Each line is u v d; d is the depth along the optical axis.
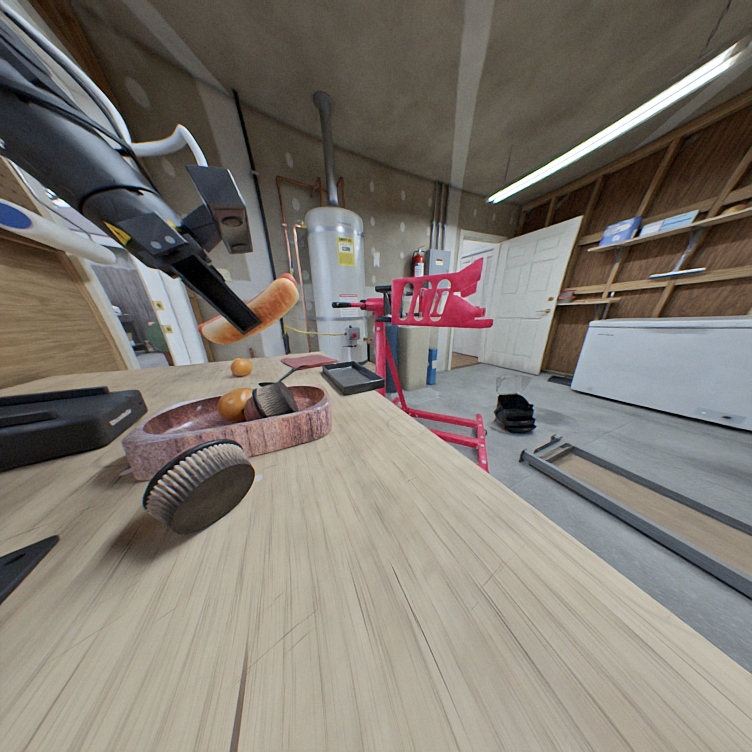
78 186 0.195
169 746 0.115
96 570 0.176
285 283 0.254
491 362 3.903
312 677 0.122
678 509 1.237
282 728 0.113
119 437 0.330
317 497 0.212
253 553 0.170
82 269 0.784
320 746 0.109
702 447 1.777
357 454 0.271
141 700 0.125
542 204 3.314
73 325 0.712
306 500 0.210
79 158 0.193
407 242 2.698
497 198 2.413
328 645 0.129
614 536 1.105
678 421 2.107
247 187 1.895
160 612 0.149
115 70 1.579
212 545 0.179
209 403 0.334
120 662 0.136
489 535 0.179
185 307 1.616
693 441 1.839
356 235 1.847
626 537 1.108
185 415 0.315
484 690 0.119
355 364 0.636
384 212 2.473
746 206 2.273
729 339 1.933
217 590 0.154
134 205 0.205
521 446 1.688
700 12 1.626
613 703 0.122
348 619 0.137
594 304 2.970
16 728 0.129
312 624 0.136
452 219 2.929
